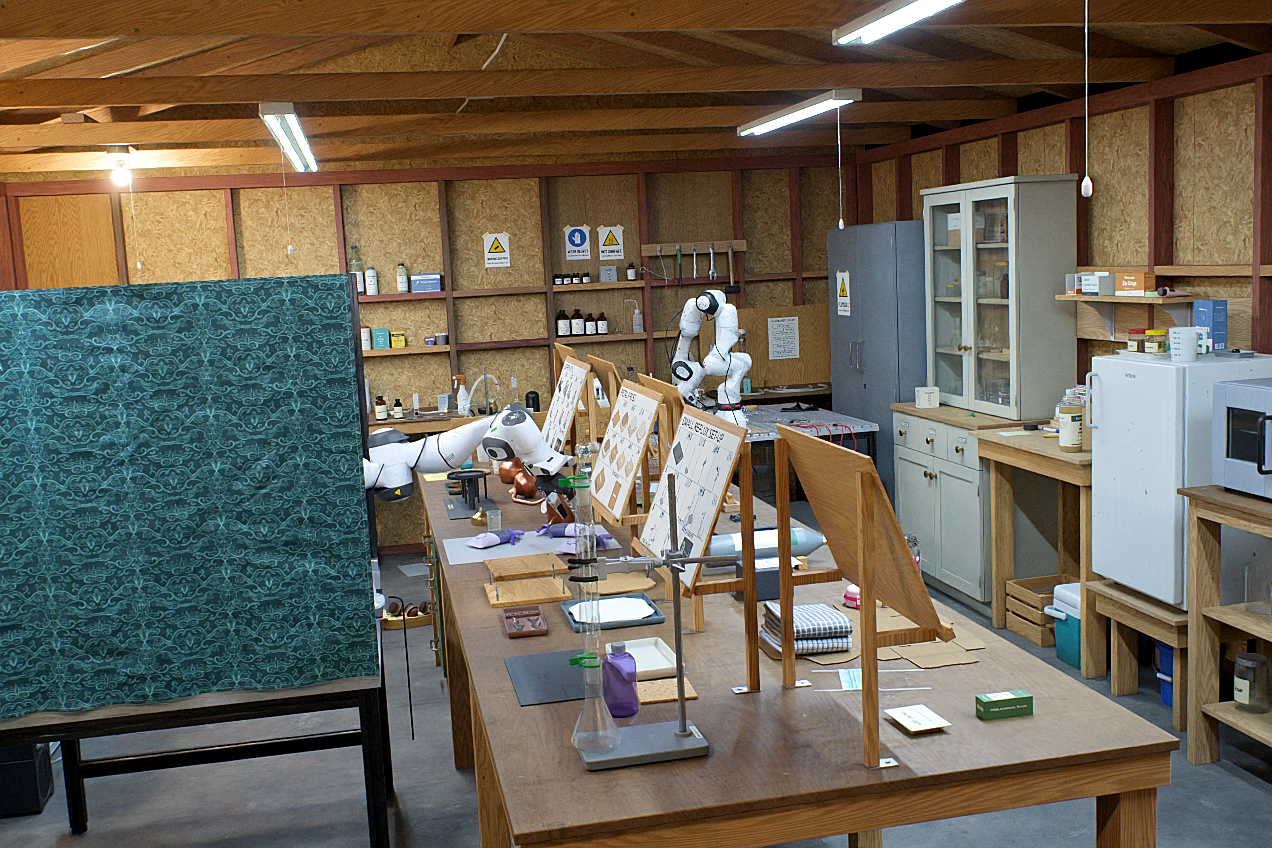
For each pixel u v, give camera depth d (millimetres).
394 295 7402
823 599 2969
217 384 2809
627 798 1929
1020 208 5457
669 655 2583
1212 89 4658
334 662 2937
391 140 7380
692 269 7852
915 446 6191
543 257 7629
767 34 5846
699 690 2391
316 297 2828
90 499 2782
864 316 6784
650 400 3021
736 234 7817
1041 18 3486
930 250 6301
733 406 6227
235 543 2857
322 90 4270
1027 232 5477
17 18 2950
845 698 2309
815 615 2597
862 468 1961
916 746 2072
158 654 2840
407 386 7569
